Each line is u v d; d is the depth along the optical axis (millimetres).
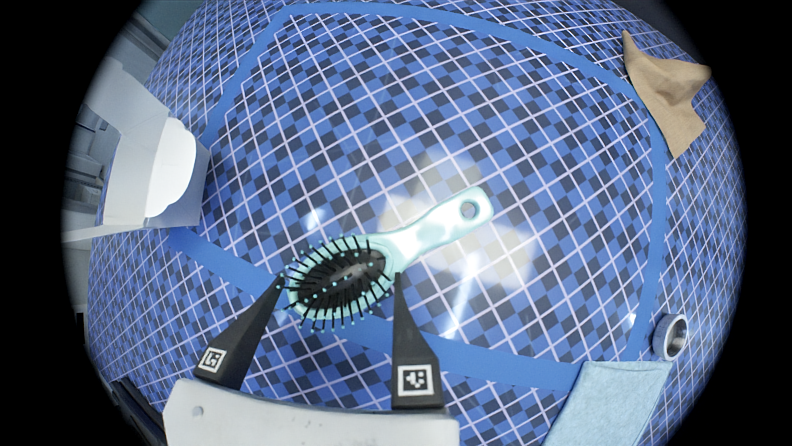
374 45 250
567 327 194
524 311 200
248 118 249
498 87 231
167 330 222
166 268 233
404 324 118
